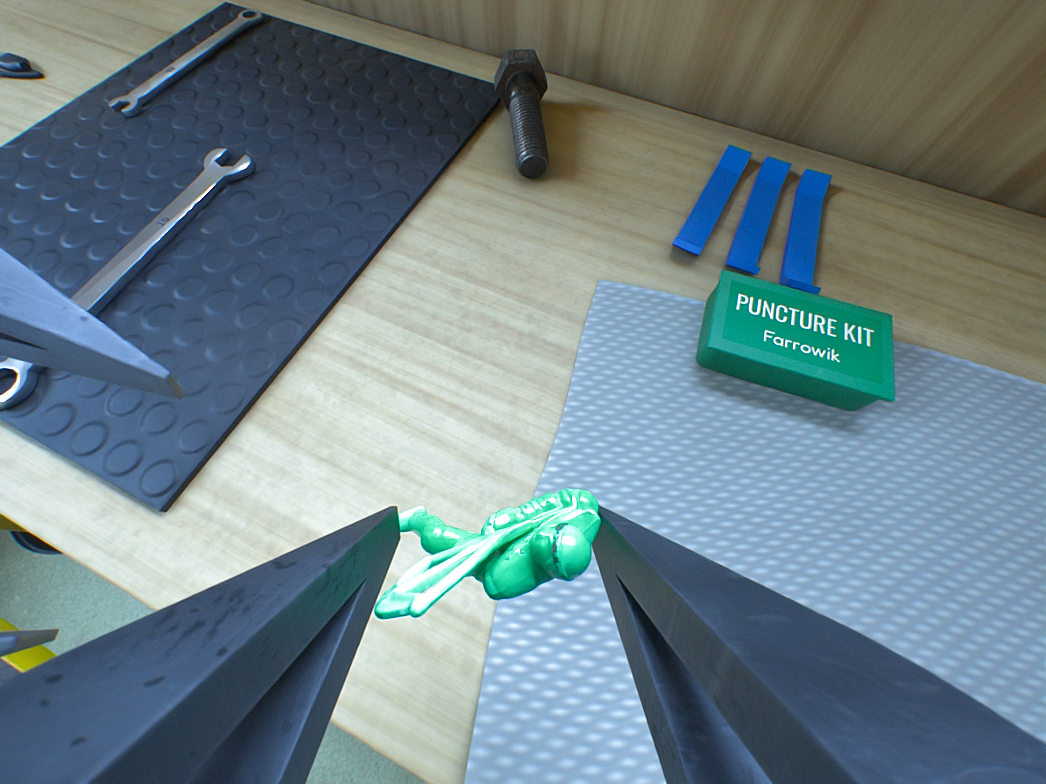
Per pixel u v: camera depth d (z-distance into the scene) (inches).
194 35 13.48
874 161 11.65
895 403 8.54
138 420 7.94
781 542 7.36
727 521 7.49
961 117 10.13
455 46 13.80
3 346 2.70
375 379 8.58
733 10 10.27
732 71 11.32
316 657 2.67
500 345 8.98
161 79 12.15
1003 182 10.82
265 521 7.36
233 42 13.36
